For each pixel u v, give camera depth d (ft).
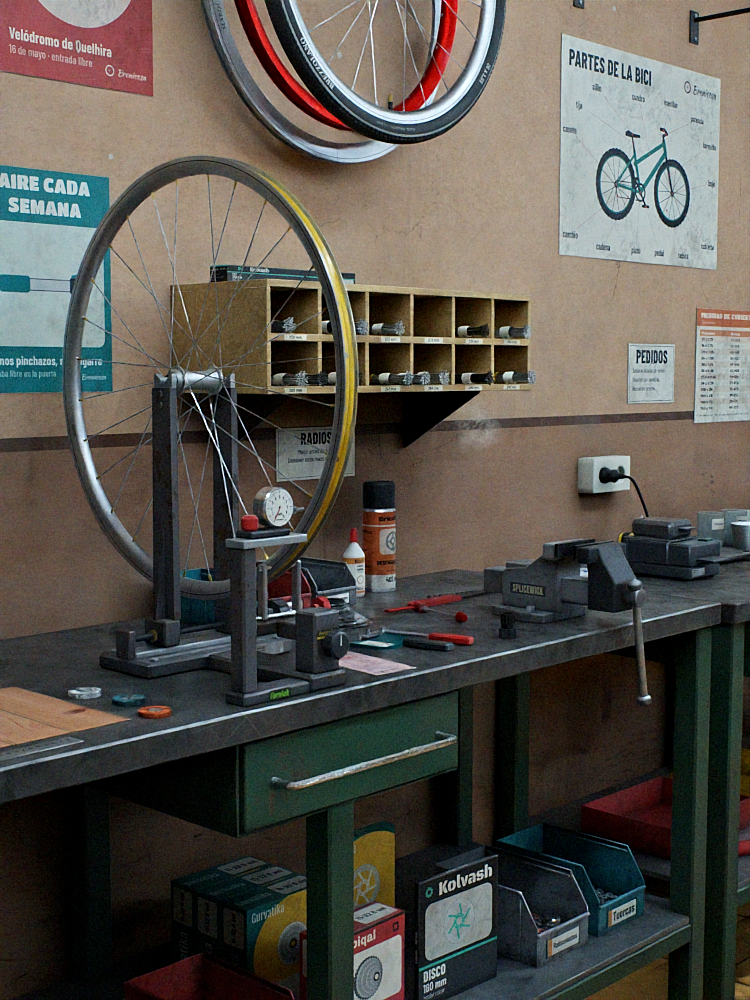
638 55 11.251
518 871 8.531
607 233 11.100
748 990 9.848
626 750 11.800
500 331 8.985
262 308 7.529
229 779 5.898
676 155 11.740
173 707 5.887
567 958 8.012
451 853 9.752
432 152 9.580
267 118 8.234
